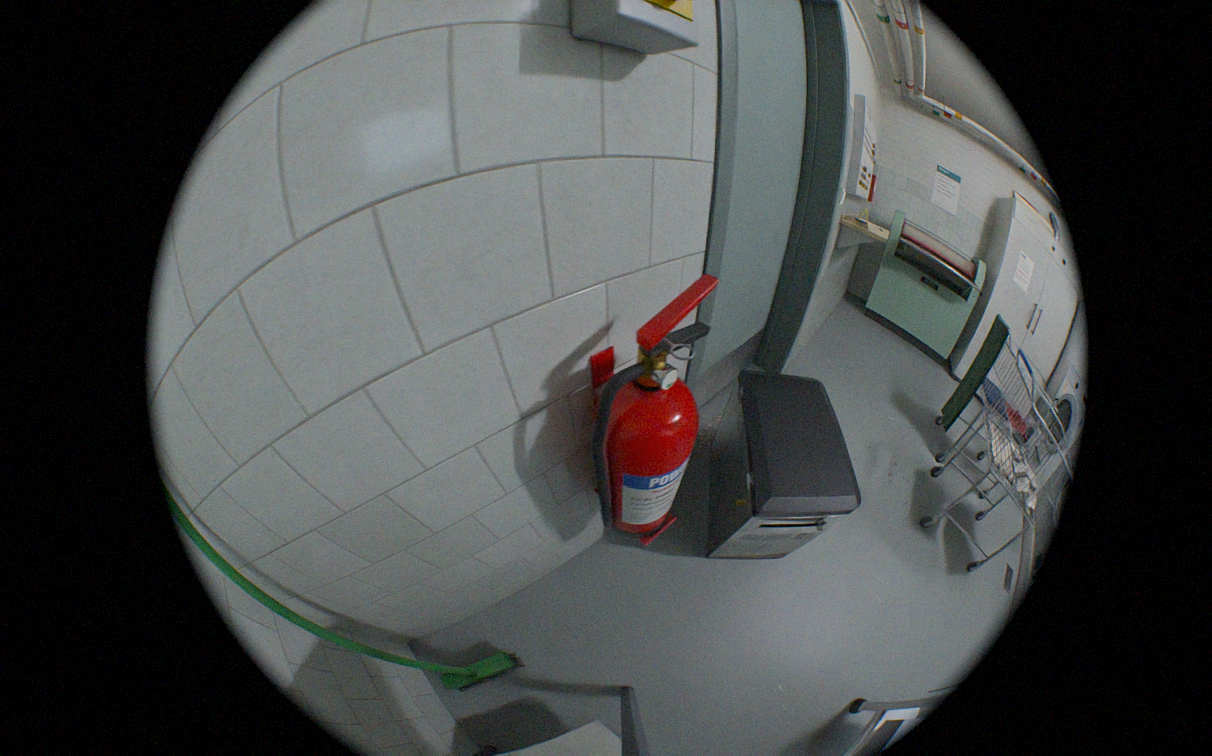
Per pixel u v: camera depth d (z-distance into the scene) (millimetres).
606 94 215
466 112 156
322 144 89
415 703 239
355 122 99
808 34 441
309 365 161
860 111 646
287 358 140
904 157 1322
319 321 156
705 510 980
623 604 722
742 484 676
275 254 101
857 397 1374
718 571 791
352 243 153
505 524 486
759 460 632
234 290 75
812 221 1005
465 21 92
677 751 257
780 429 690
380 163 136
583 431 493
